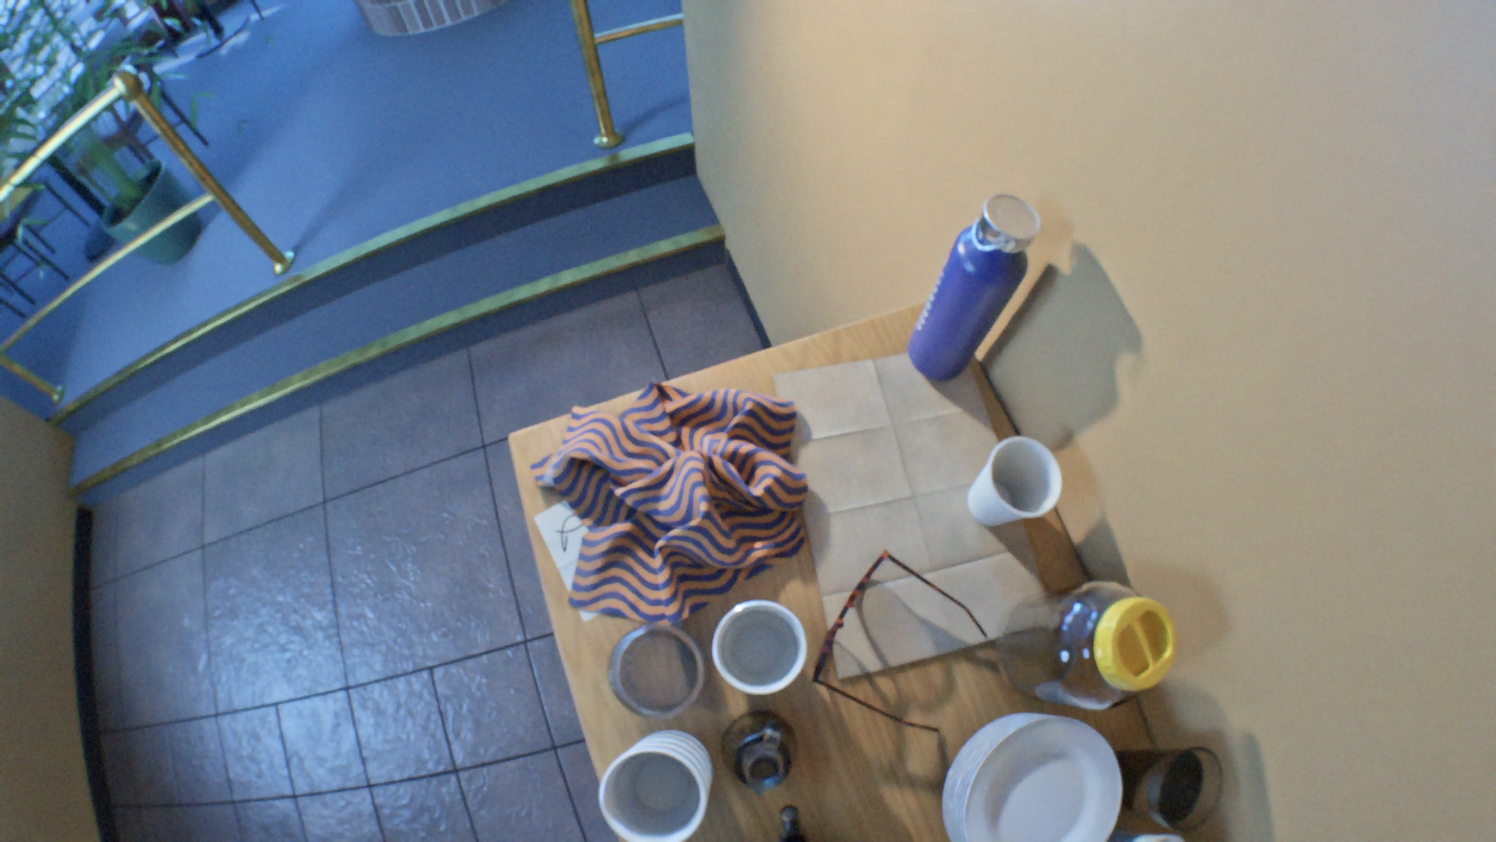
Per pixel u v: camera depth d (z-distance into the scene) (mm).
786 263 1312
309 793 1294
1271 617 315
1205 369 346
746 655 492
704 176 1838
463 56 2131
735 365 675
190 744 1323
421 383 1835
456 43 2189
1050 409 560
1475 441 139
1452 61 92
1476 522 139
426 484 1689
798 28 796
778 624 492
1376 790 192
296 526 1641
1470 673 131
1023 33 397
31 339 1724
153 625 1488
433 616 1523
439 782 1329
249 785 1286
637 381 1801
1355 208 191
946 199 619
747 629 501
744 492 573
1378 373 203
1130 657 364
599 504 611
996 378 646
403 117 1975
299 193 1846
